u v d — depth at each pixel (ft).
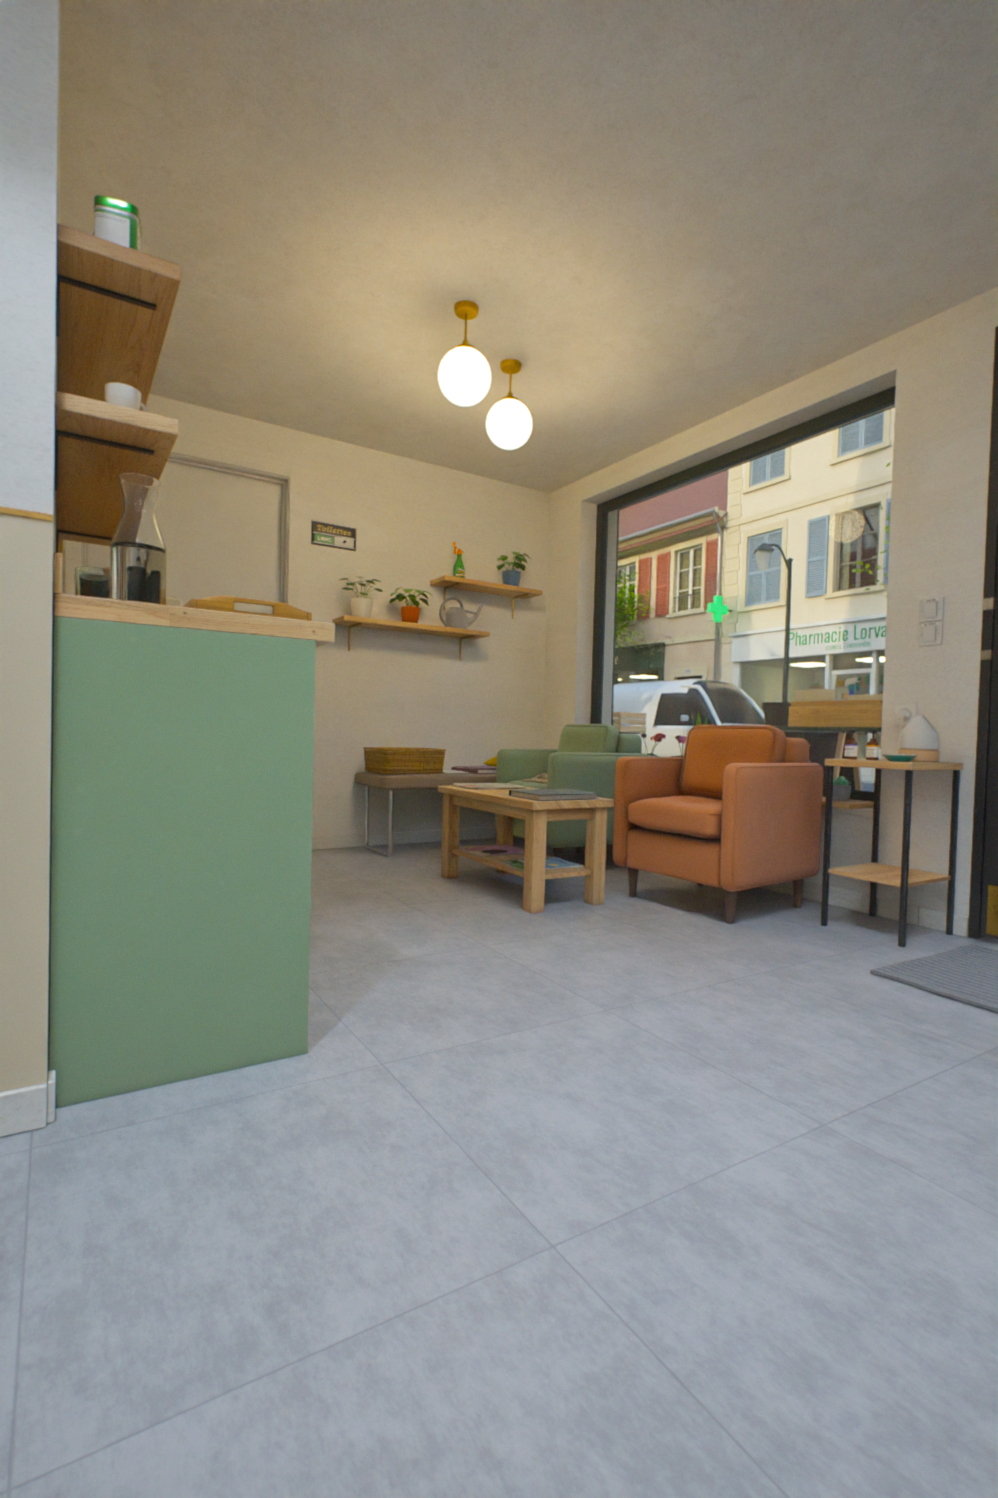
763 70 5.622
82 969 4.188
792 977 6.795
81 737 4.142
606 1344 2.646
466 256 7.923
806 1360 2.601
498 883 10.647
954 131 6.133
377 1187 3.515
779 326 9.099
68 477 5.291
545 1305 2.819
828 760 8.645
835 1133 4.112
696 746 10.170
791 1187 3.605
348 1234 3.184
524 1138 3.975
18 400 3.791
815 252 7.702
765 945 7.825
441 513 14.288
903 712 8.933
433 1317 2.746
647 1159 3.810
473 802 10.299
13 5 3.717
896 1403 2.442
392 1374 2.499
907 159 6.441
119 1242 3.096
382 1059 4.877
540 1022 5.575
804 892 10.192
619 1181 3.615
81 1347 2.572
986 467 8.273
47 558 3.882
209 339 9.778
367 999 5.950
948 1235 3.284
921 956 7.579
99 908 4.223
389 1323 2.713
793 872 9.168
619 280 8.267
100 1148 3.773
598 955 7.307
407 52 5.554
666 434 12.445
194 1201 3.375
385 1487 2.126
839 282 8.194
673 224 7.339
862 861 9.504
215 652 4.515
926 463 8.848
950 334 8.622
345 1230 3.208
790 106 5.935
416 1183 3.555
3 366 3.751
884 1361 2.606
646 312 8.877
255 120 6.217
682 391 10.881
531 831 8.915
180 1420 2.313
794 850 9.157
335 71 5.732
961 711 8.478
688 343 9.550
